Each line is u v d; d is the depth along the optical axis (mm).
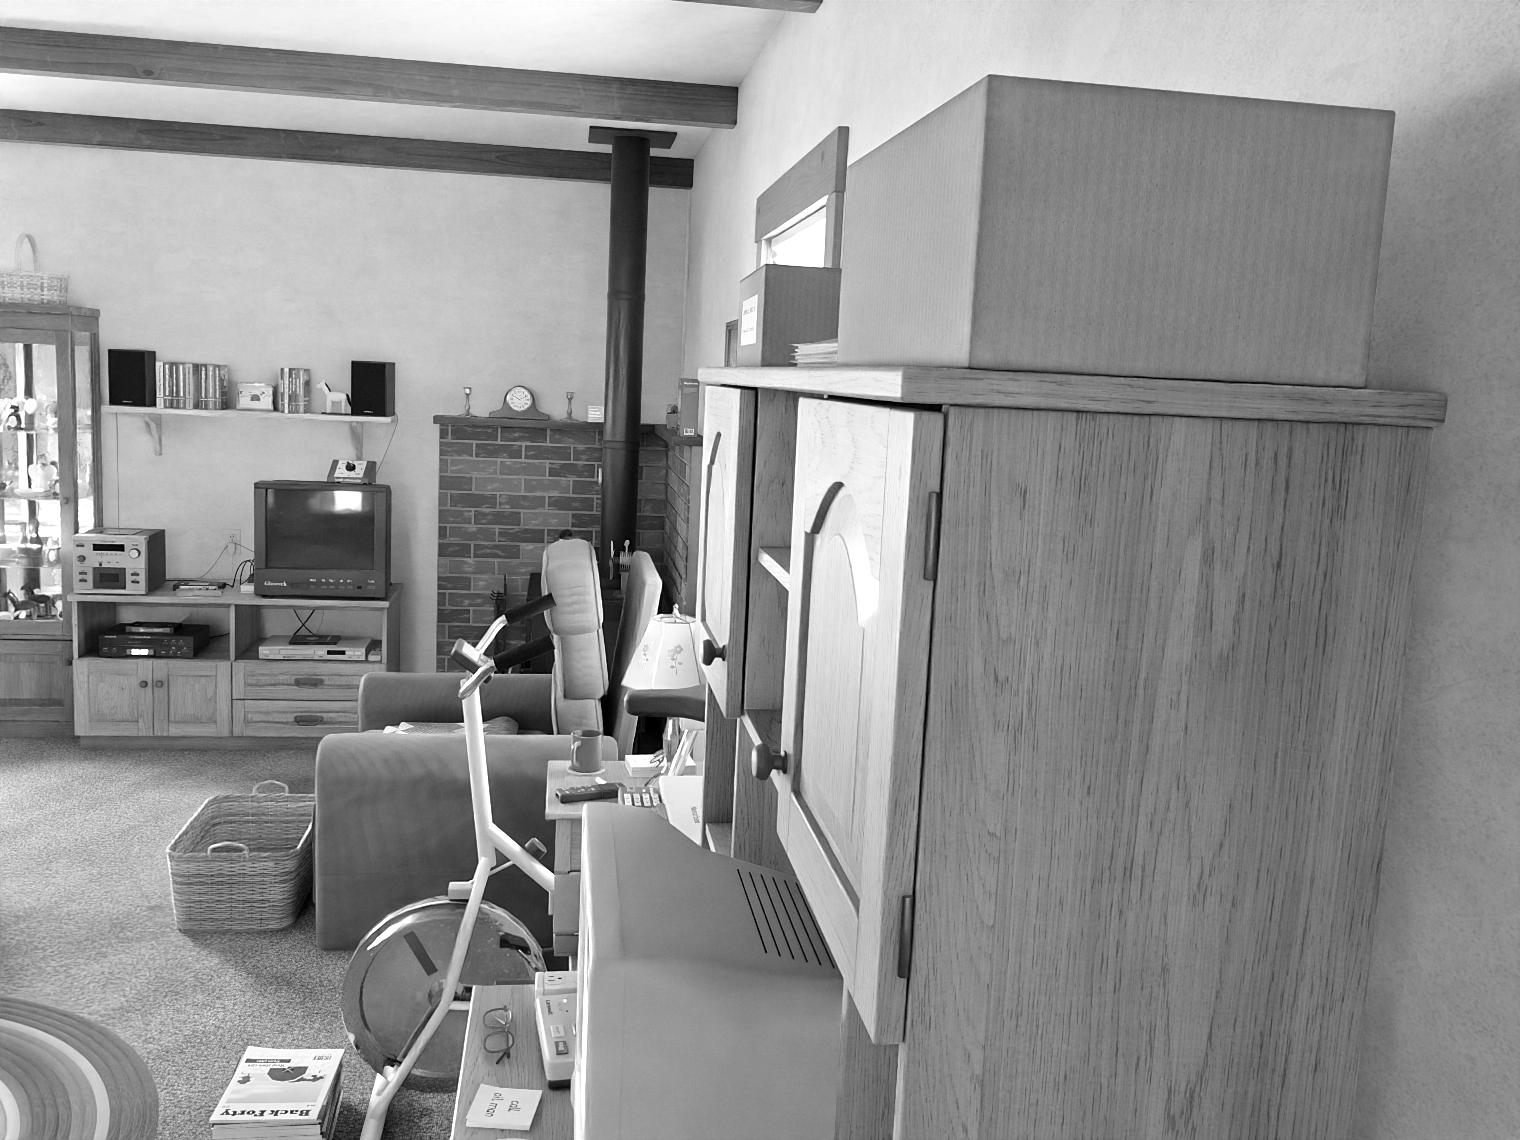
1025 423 734
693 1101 1082
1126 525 752
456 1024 2795
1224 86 1077
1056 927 782
